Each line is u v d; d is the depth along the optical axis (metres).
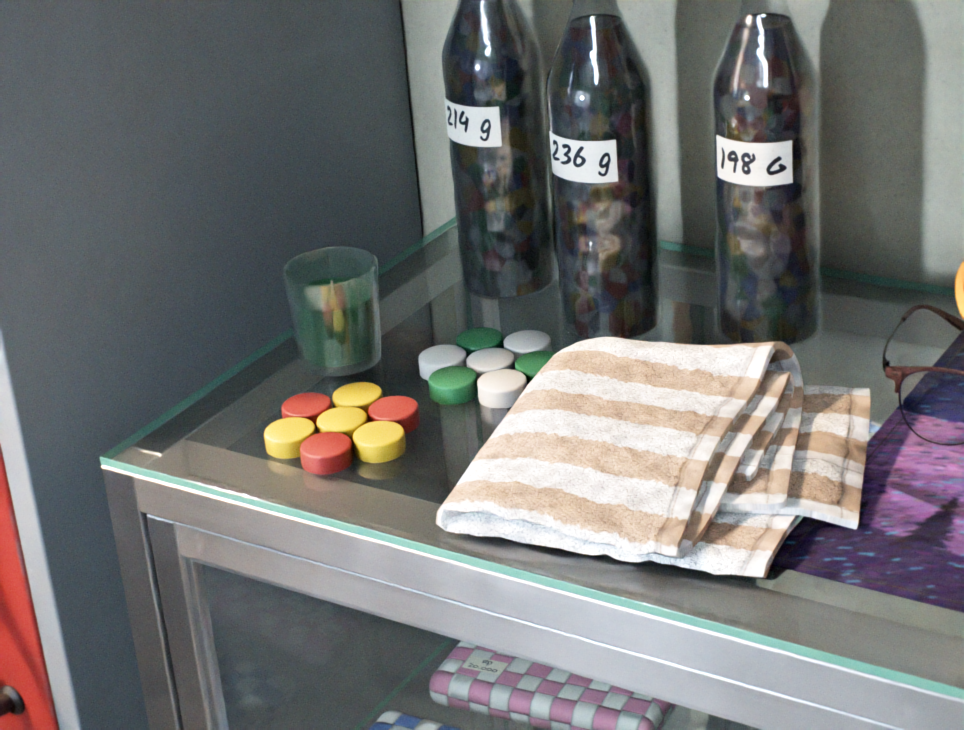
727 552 0.990
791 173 1.153
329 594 1.099
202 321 1.279
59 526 1.196
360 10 1.369
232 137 1.274
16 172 1.116
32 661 1.241
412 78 1.434
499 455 1.068
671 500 1.015
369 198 1.416
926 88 1.221
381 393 1.174
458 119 1.255
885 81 1.234
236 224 1.292
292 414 1.158
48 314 1.157
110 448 1.224
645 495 1.020
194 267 1.263
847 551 0.995
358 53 1.375
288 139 1.324
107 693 1.260
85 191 1.167
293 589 1.120
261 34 1.281
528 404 1.104
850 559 0.988
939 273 1.268
